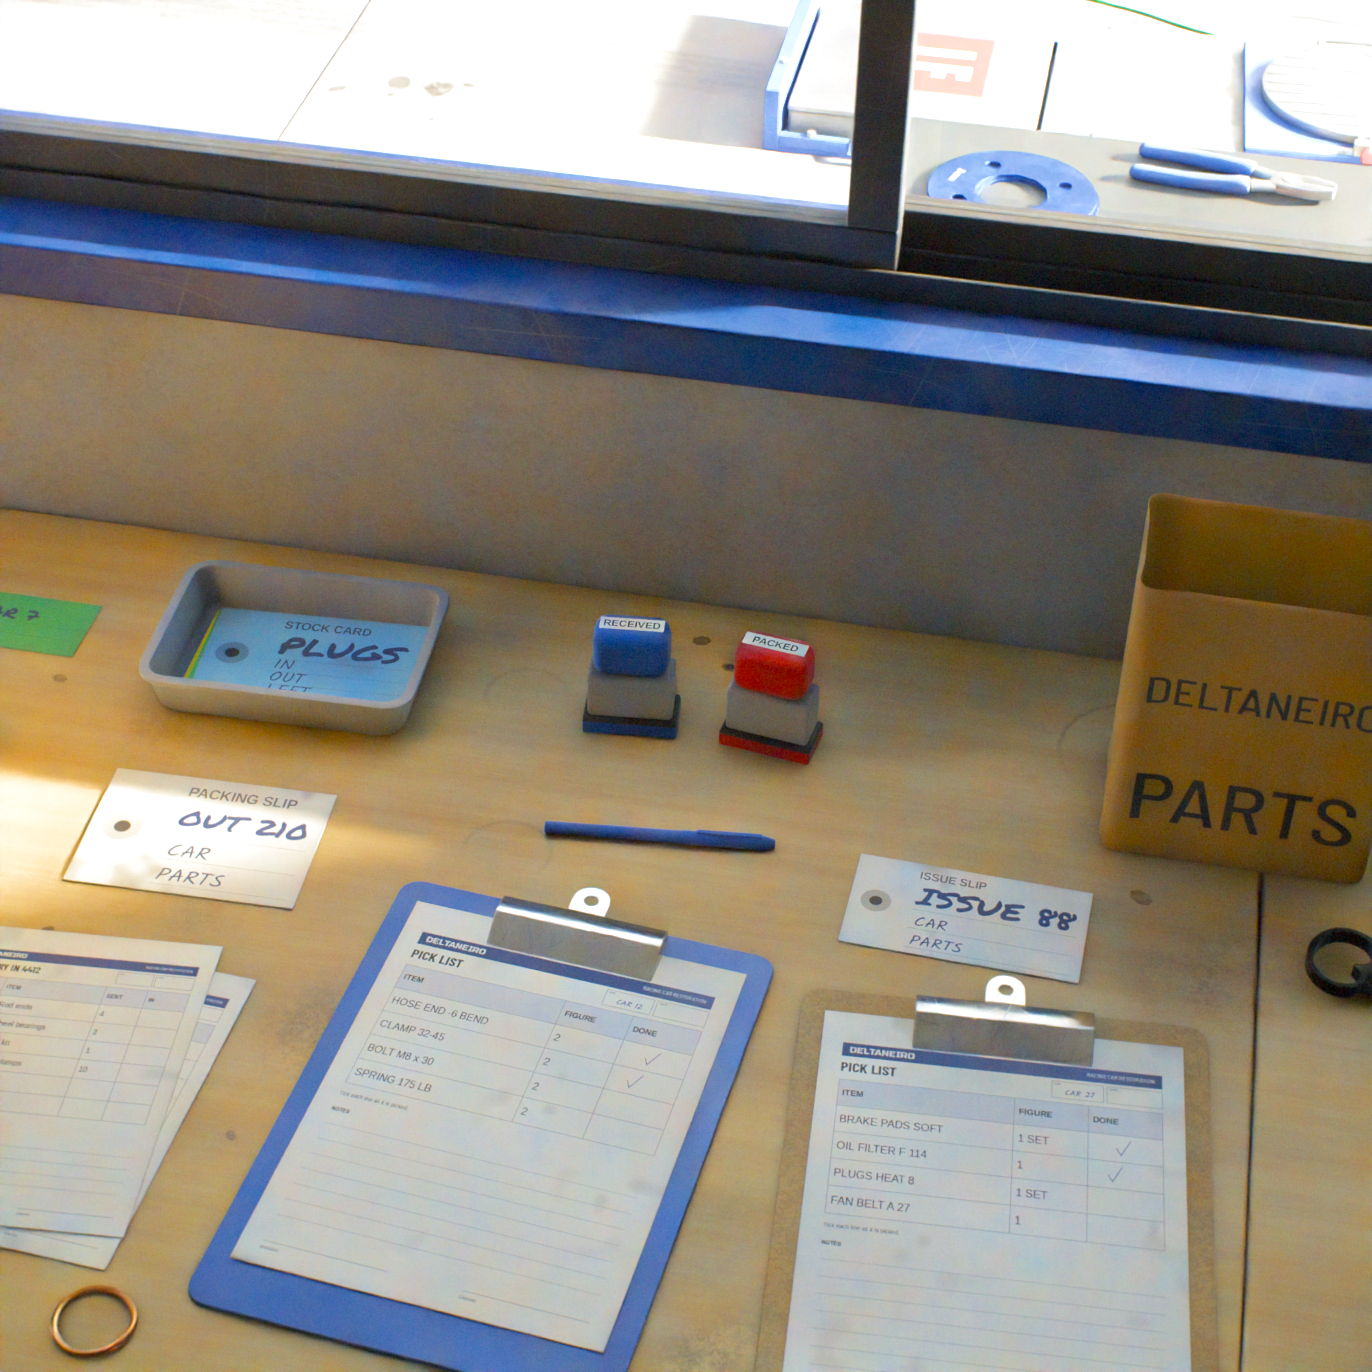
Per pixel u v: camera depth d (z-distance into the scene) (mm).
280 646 1716
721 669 1719
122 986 1490
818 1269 1345
